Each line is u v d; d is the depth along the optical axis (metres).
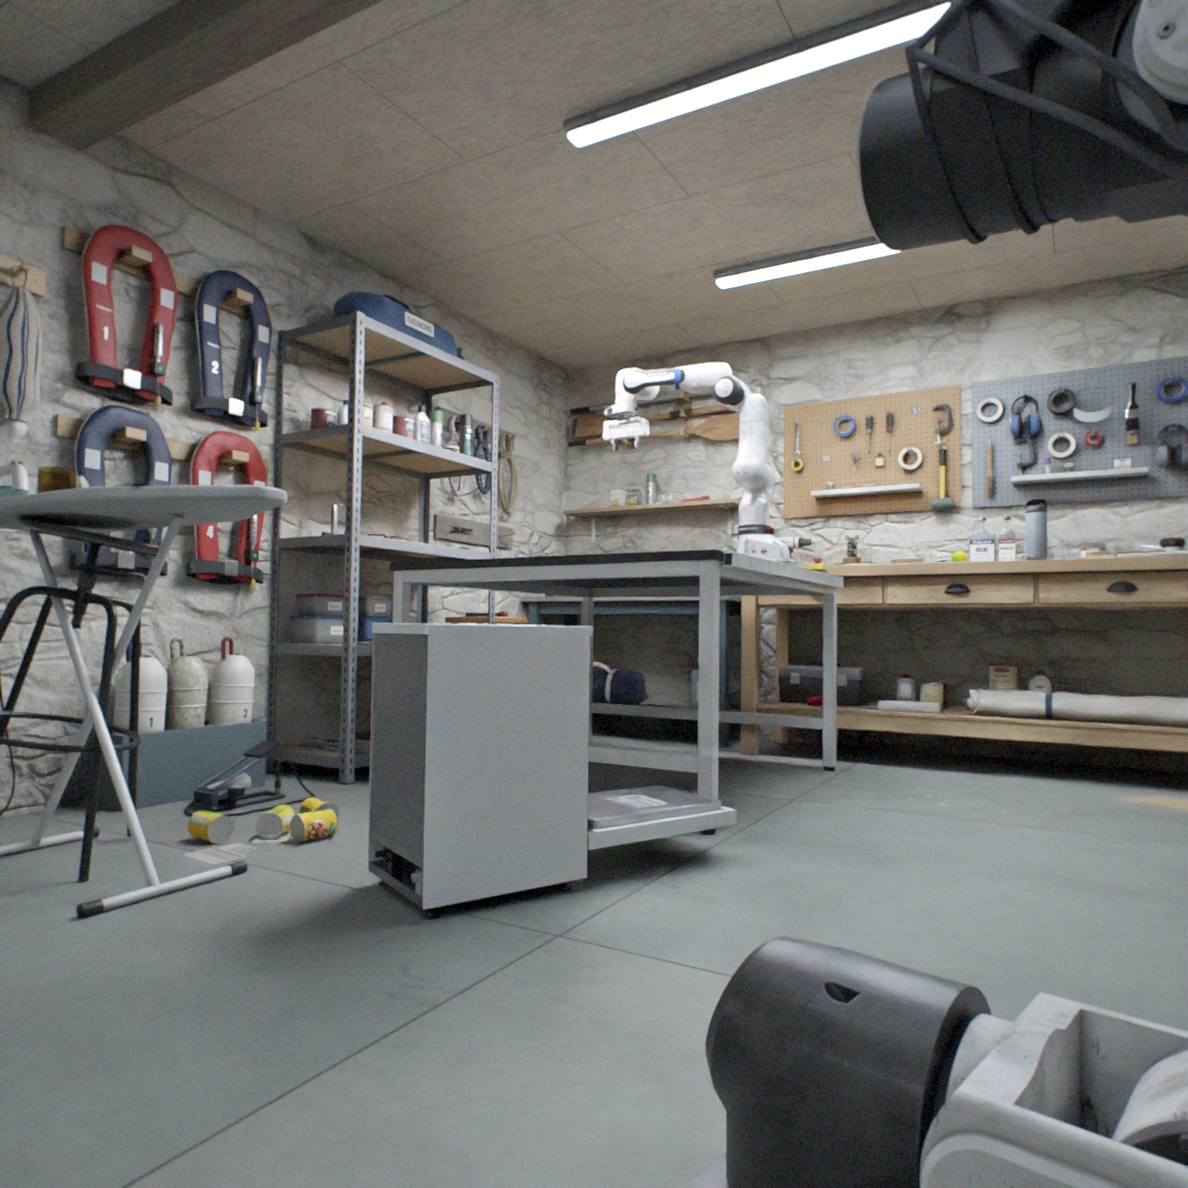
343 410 3.525
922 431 4.230
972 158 0.517
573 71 2.485
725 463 4.784
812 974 0.587
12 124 2.559
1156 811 2.831
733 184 3.102
